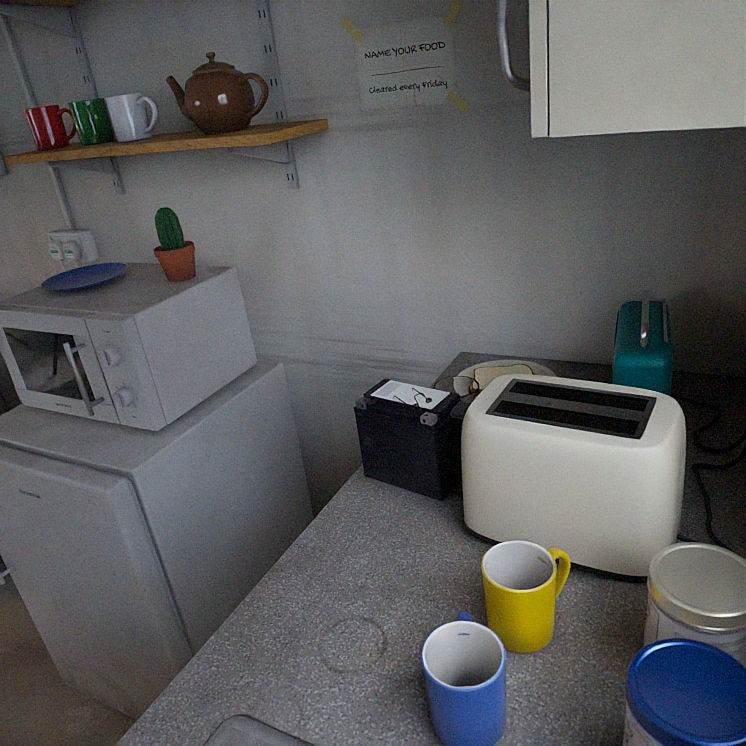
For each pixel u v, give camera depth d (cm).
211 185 157.1
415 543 89.4
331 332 160.4
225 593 157.0
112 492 123.7
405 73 123.3
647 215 115.0
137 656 150.4
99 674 166.9
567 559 73.9
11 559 159.6
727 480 93.7
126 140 142.3
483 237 130.9
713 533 83.6
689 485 93.7
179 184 161.7
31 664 196.6
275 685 71.5
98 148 138.9
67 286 152.8
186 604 145.2
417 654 72.9
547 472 76.7
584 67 62.4
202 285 144.6
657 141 109.1
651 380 99.1
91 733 172.6
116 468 129.7
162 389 137.6
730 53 56.7
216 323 149.9
